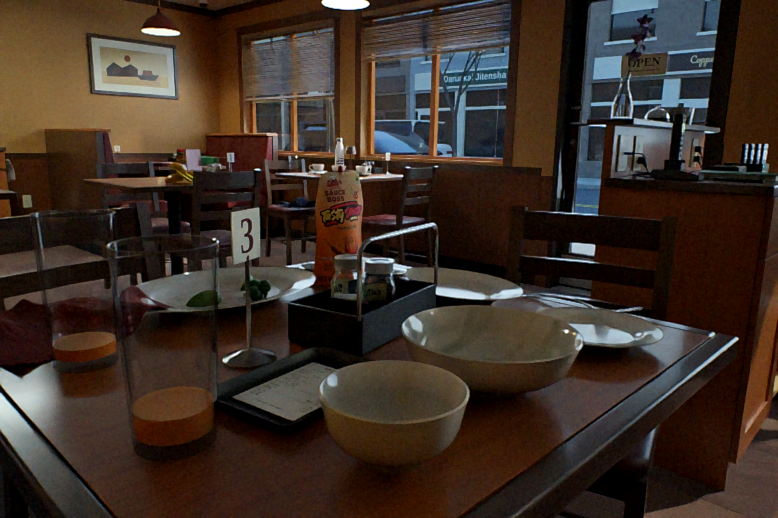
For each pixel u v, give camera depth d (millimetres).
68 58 5536
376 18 4960
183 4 6259
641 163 1938
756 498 1697
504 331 676
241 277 983
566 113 3947
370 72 5174
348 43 5193
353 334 665
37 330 744
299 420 488
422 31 4625
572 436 503
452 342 667
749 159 2297
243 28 6216
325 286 1002
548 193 4064
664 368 657
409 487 420
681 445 1796
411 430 396
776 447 1990
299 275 977
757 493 1722
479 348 664
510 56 4121
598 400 571
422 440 402
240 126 6496
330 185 982
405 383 501
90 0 5601
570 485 445
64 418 515
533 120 4069
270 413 526
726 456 1712
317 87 5602
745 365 1648
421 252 4925
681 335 774
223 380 602
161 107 6252
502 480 431
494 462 456
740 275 1625
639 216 1790
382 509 395
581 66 3874
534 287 4172
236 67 6406
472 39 4323
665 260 1324
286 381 590
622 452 517
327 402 420
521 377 520
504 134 4235
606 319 790
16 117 5298
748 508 1649
